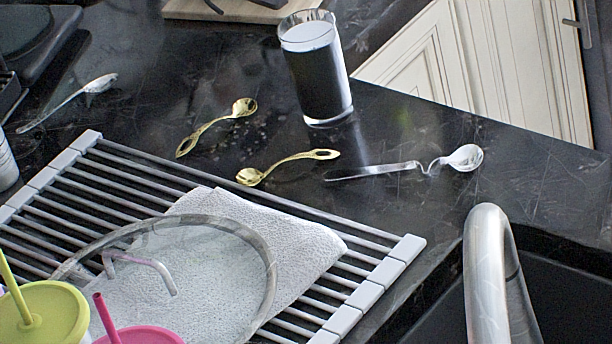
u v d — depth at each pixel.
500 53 2.186
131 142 1.805
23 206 1.743
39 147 1.839
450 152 1.666
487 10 2.123
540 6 2.238
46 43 1.963
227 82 1.859
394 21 1.924
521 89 2.243
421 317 1.540
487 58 2.147
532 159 1.628
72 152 1.801
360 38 1.880
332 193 1.654
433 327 1.554
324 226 1.553
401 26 1.938
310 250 1.535
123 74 1.923
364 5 1.928
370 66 1.944
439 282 1.546
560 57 2.306
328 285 1.543
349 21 1.907
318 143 1.727
